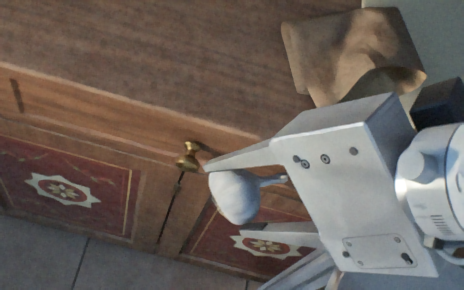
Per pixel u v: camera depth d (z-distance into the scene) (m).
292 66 0.695
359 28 0.722
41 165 0.991
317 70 0.698
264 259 1.223
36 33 0.651
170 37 0.681
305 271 0.911
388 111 0.398
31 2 0.665
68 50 0.651
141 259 1.453
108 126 0.781
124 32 0.672
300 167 0.443
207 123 0.651
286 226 0.535
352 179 0.414
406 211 0.392
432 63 0.737
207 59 0.679
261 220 0.999
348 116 0.407
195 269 1.468
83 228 1.313
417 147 0.375
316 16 0.732
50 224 1.328
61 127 0.806
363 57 0.678
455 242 0.390
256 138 0.656
